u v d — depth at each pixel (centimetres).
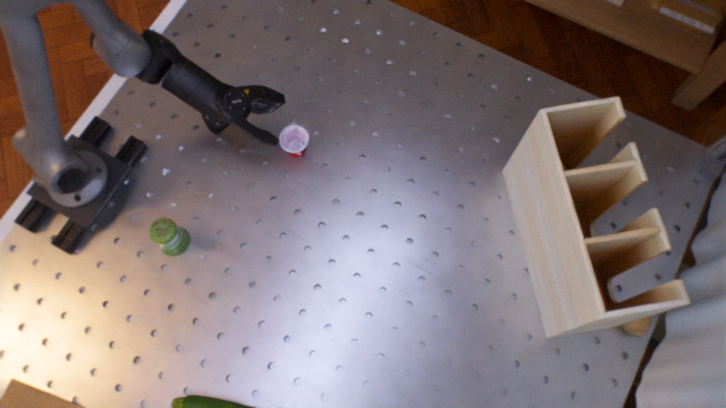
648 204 111.5
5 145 206.0
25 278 107.7
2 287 107.2
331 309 105.7
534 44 217.5
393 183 113.0
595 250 89.5
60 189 98.9
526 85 119.3
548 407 100.5
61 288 107.1
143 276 107.7
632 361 102.8
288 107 118.1
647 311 81.5
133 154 111.8
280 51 122.0
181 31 123.6
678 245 109.0
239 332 104.6
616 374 102.1
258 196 112.3
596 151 114.8
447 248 109.1
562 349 103.4
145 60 94.6
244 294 106.6
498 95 118.7
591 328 97.6
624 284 106.9
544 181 93.0
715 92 211.1
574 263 86.5
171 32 123.5
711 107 209.3
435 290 106.7
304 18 124.4
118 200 112.2
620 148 115.0
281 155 114.9
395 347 103.6
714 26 193.9
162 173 113.9
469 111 117.6
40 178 106.8
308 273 107.7
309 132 116.4
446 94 118.8
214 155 115.0
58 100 211.3
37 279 107.6
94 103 118.9
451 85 119.4
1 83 213.5
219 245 109.4
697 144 115.2
